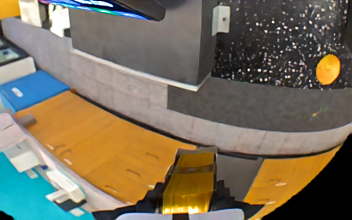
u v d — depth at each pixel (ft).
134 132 5.346
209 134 4.647
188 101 4.894
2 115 5.216
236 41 1.553
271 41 1.378
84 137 5.064
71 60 7.567
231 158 3.803
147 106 5.738
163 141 4.899
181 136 5.190
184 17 1.415
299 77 1.235
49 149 4.361
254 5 1.432
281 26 1.318
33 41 9.353
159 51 1.575
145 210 0.349
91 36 2.003
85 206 3.653
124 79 6.080
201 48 1.388
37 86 7.731
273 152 3.488
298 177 1.835
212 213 0.262
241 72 1.551
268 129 3.636
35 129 5.105
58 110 6.252
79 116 6.036
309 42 1.177
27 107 6.340
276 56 1.359
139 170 3.866
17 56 9.072
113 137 5.131
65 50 7.686
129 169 3.799
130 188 3.257
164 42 1.537
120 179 3.556
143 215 0.304
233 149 4.238
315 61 1.142
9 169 4.532
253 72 1.487
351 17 0.831
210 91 4.505
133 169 3.905
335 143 1.895
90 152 4.472
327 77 0.991
